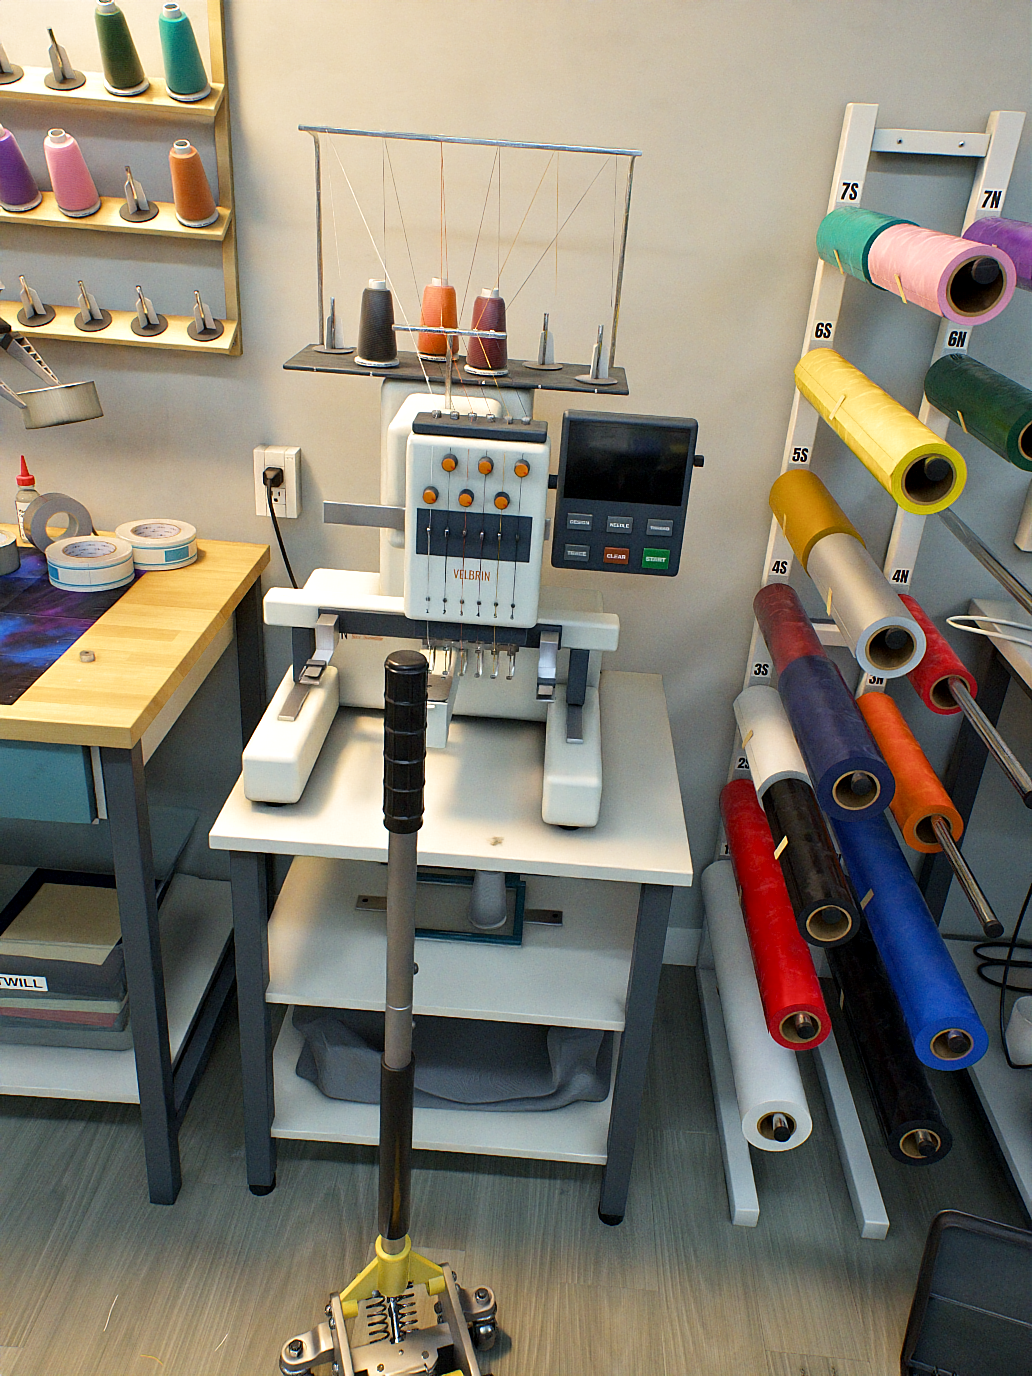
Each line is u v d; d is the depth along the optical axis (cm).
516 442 134.1
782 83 168.2
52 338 182.0
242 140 175.0
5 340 159.8
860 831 197.3
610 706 192.1
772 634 179.3
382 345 158.2
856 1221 187.2
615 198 176.0
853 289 180.2
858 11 163.9
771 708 193.2
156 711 148.3
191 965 208.6
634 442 146.8
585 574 203.7
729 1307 172.0
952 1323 163.0
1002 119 163.7
